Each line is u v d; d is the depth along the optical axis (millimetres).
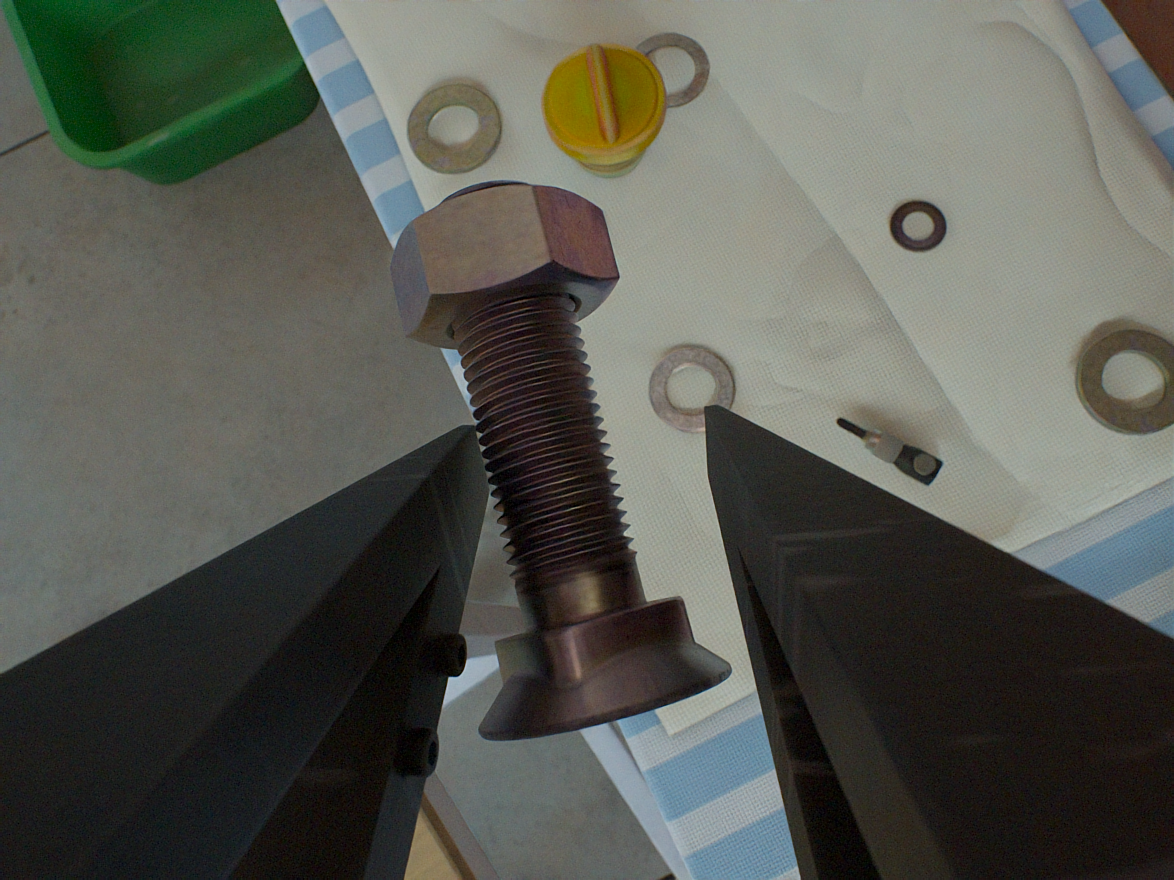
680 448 383
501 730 87
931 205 394
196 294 1366
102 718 52
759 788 356
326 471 1294
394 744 79
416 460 91
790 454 82
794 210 400
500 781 1191
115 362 1355
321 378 1323
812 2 420
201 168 1390
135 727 51
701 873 352
